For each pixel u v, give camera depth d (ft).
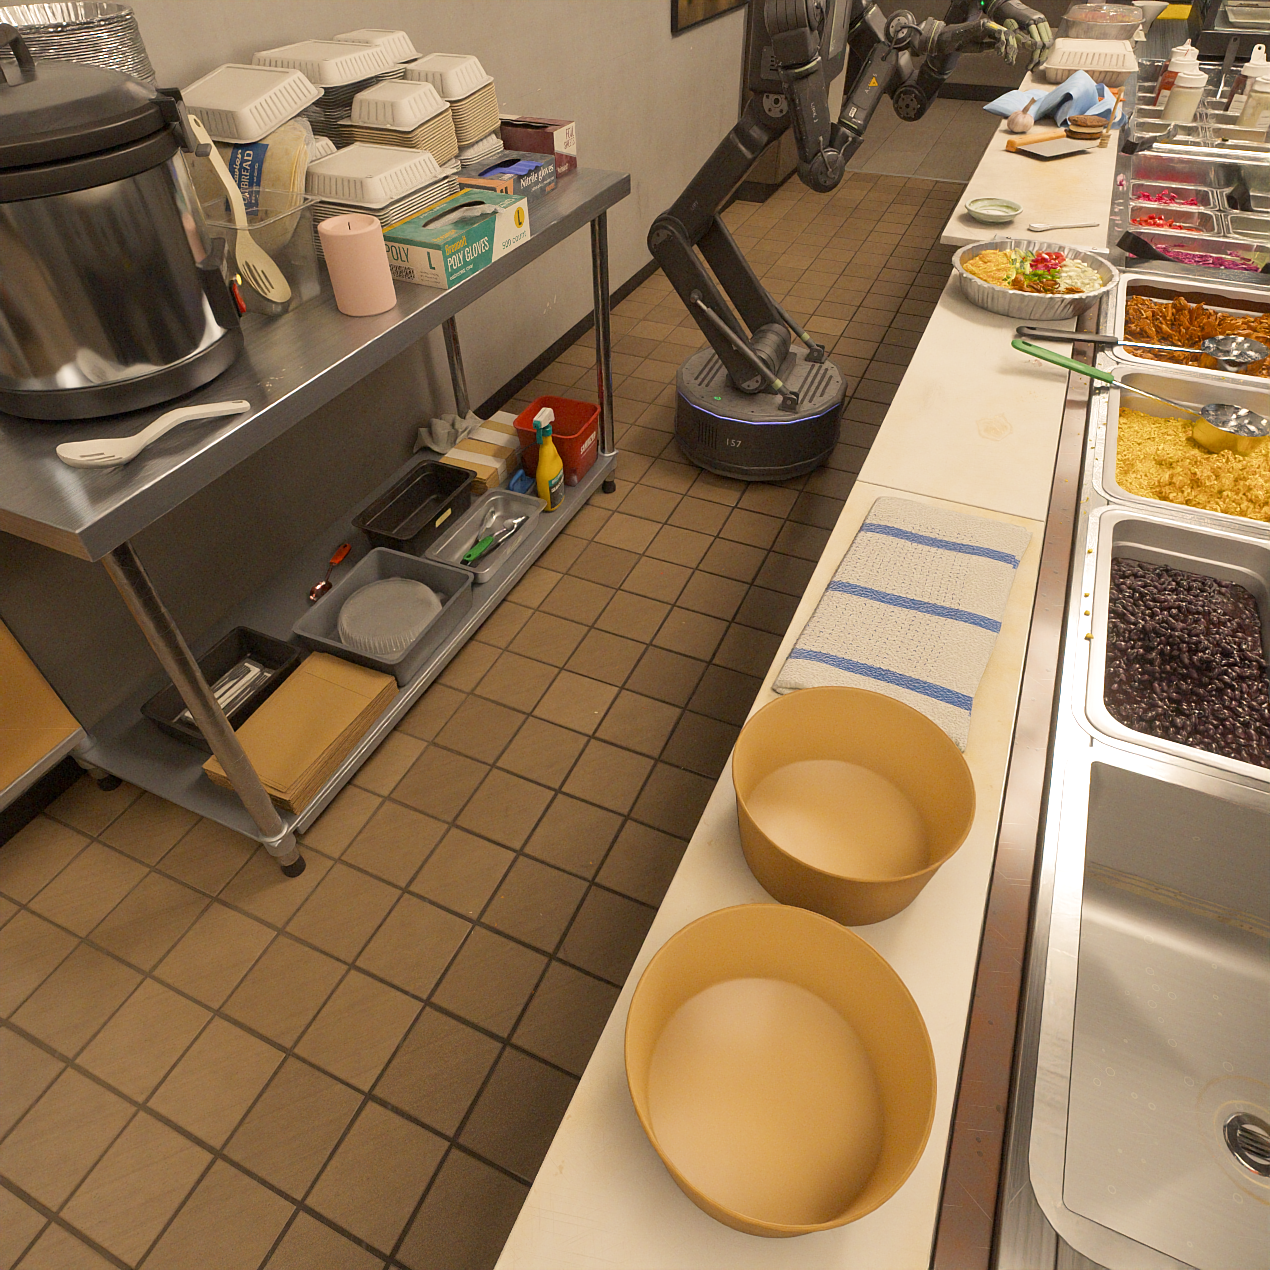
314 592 6.431
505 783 5.662
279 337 4.263
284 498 6.782
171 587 6.007
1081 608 2.425
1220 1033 2.081
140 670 5.961
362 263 4.255
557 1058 4.376
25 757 4.141
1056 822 1.903
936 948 1.684
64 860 5.271
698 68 11.794
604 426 7.647
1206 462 3.163
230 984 4.685
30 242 3.102
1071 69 7.201
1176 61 7.429
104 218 3.196
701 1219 1.357
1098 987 2.168
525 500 7.037
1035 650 2.349
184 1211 3.908
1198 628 2.482
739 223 13.892
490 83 5.833
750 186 14.544
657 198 11.747
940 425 3.181
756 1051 1.526
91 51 3.756
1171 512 2.762
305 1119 4.182
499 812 5.492
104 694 5.744
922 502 2.814
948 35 5.684
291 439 6.672
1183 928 2.241
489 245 4.915
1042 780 2.026
